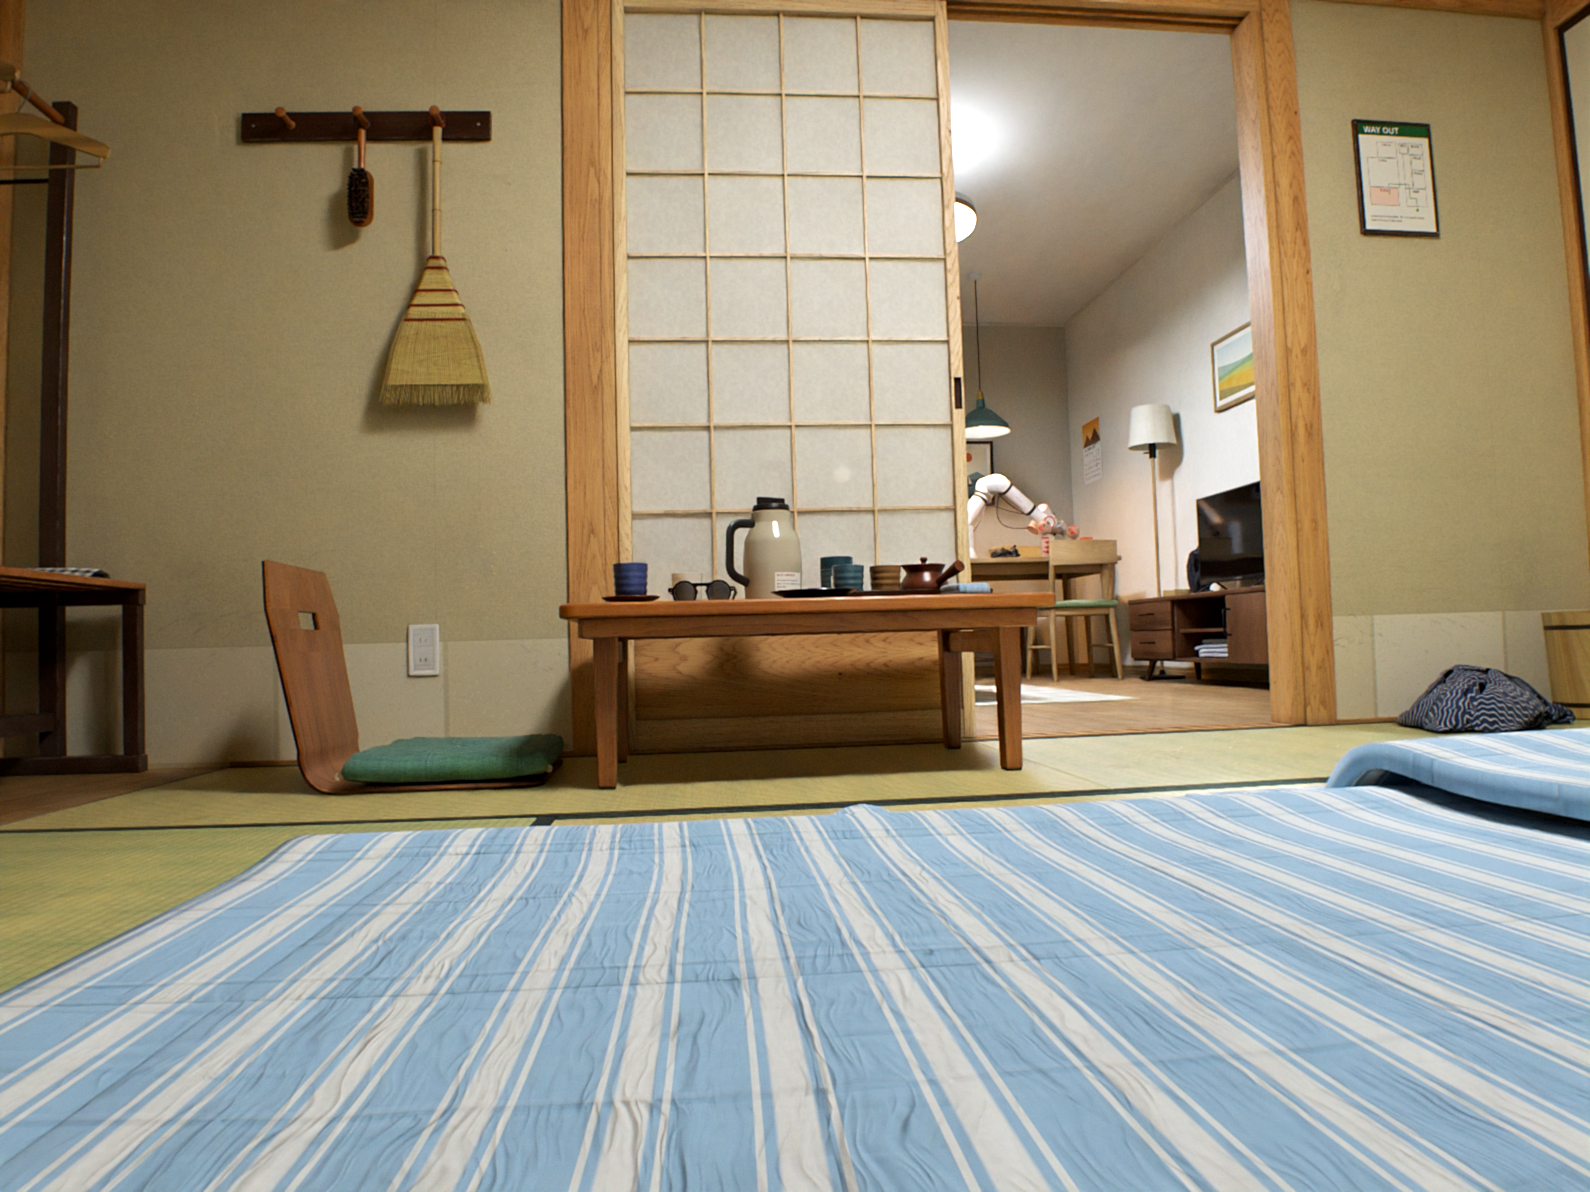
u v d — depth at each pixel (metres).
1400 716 2.437
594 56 2.442
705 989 0.413
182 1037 0.365
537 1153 0.277
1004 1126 0.286
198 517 2.321
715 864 0.651
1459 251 2.653
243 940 0.494
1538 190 2.686
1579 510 2.655
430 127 2.394
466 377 2.331
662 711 2.434
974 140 4.513
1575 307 2.660
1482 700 2.228
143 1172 0.266
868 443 2.524
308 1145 0.282
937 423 2.531
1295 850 0.631
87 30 2.341
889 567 2.105
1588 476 2.642
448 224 2.404
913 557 2.522
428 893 0.589
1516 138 2.687
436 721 2.353
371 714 2.340
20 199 2.311
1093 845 0.672
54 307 2.226
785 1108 0.303
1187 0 2.603
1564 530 2.648
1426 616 2.597
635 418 2.472
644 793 1.731
